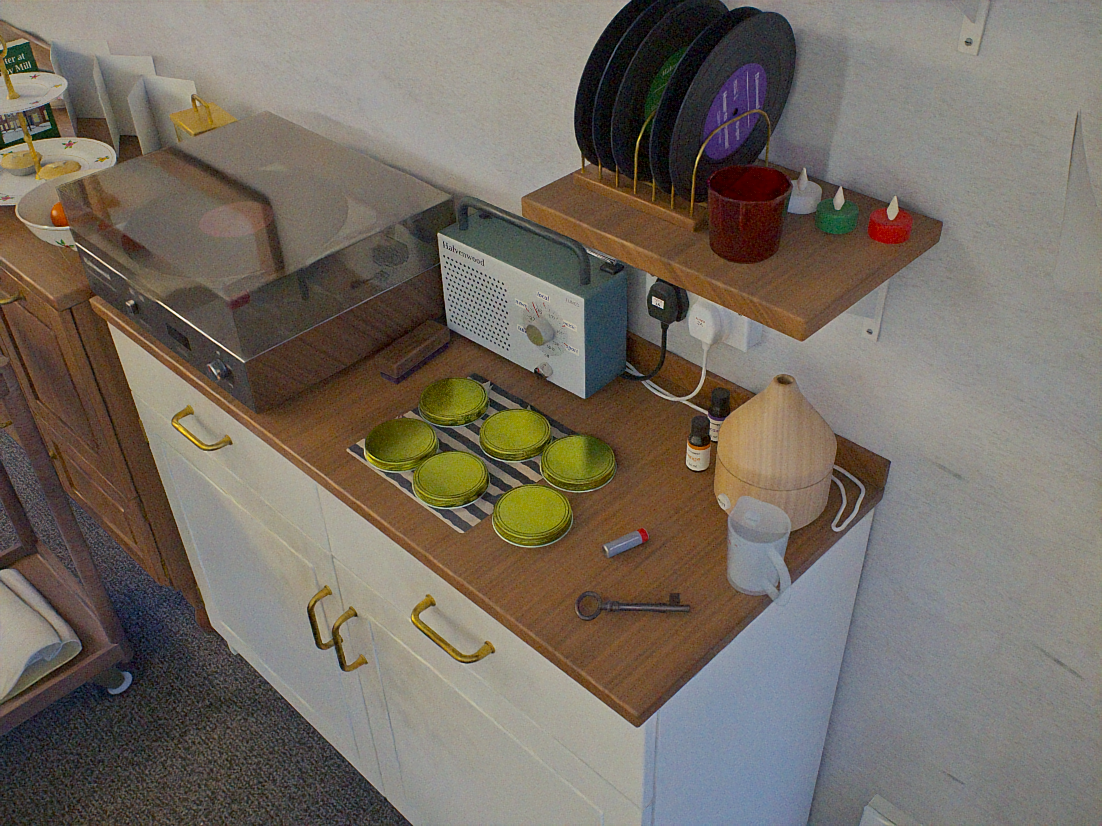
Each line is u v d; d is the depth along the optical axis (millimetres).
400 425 1254
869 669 1333
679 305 1206
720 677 1051
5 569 2012
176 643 2058
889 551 1213
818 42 976
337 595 1400
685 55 884
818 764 1466
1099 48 809
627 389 1317
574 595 1057
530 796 1248
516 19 1240
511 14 1242
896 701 1325
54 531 2312
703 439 1192
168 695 1963
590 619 1026
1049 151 873
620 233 970
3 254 1633
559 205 1016
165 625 2094
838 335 1119
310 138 1694
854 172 1013
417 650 1288
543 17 1208
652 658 994
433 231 1569
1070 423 975
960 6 832
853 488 1165
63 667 1862
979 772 1278
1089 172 858
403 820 1752
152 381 1536
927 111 932
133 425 1715
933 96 922
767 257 928
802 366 1176
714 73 889
